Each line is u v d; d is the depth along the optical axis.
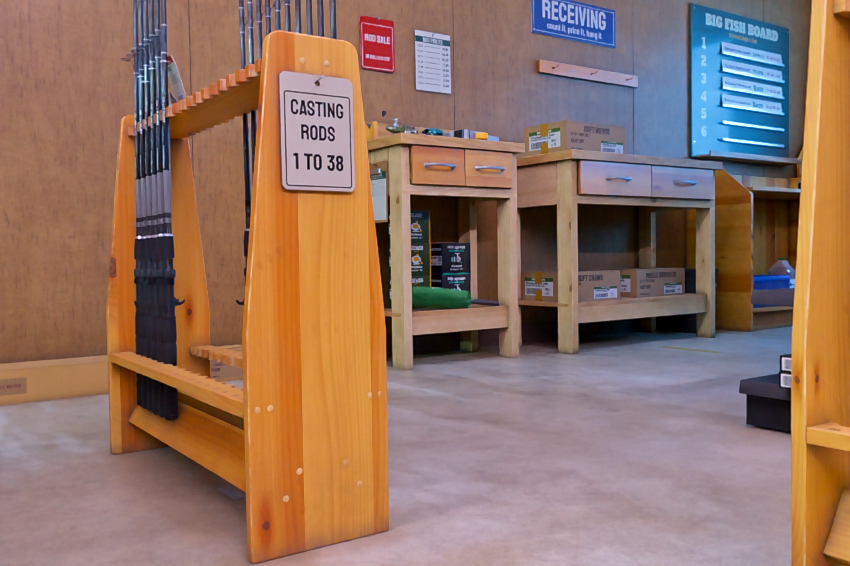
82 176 2.749
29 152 2.653
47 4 2.674
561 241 3.495
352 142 1.219
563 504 1.403
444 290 3.262
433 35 3.567
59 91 2.701
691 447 1.794
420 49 3.528
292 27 3.184
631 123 4.336
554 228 4.026
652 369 2.985
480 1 3.723
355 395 1.240
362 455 1.250
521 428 2.016
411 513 1.367
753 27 4.924
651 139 4.432
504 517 1.339
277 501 1.169
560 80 4.027
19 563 1.169
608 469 1.624
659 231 4.488
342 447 1.229
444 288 3.256
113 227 1.799
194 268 1.904
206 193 2.999
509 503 1.413
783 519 1.307
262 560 1.158
